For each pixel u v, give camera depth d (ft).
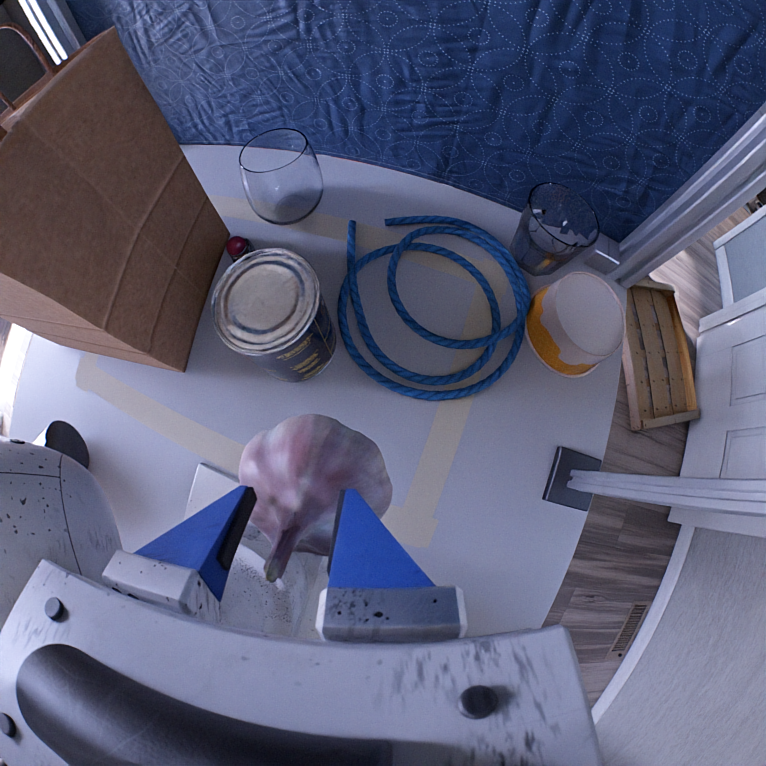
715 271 4.172
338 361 1.164
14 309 0.580
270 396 1.138
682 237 0.819
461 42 0.612
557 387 1.175
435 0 0.477
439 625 0.182
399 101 0.923
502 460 1.128
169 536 0.254
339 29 0.638
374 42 0.680
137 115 0.505
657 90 0.459
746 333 2.725
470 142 1.023
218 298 0.799
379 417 1.139
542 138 0.874
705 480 0.482
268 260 0.820
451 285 1.221
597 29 0.382
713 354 3.398
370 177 1.295
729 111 0.334
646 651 2.802
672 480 0.589
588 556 3.367
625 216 1.018
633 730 1.916
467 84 0.770
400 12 0.545
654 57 0.361
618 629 3.180
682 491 0.555
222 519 0.286
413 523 1.086
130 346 0.801
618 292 1.254
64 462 0.294
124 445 1.086
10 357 3.467
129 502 1.050
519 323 1.139
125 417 1.103
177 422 1.110
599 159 0.839
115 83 0.369
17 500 0.193
